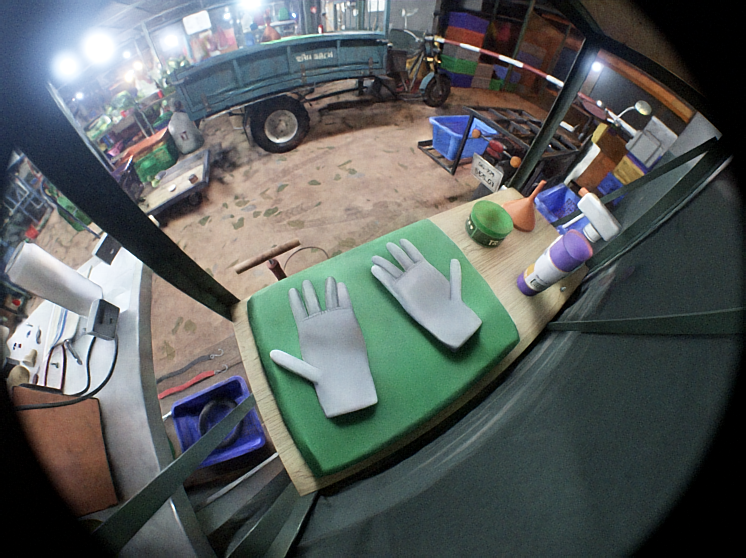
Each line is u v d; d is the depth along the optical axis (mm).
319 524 173
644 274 202
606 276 362
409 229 427
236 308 391
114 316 190
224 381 647
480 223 445
